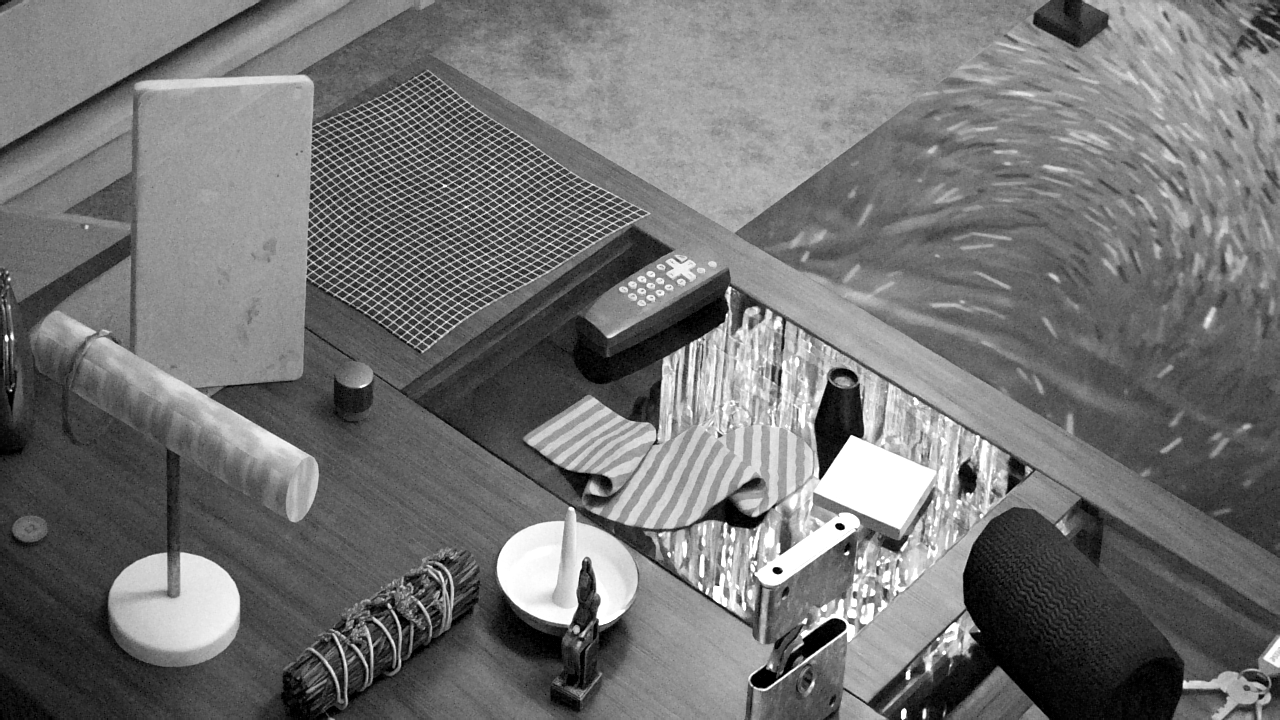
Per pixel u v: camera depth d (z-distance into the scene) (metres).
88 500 2.418
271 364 2.546
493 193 2.792
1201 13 3.361
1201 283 2.962
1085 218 3.030
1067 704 2.264
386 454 2.496
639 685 2.314
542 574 2.392
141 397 2.247
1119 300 2.928
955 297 2.907
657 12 5.128
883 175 3.055
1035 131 3.143
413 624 2.299
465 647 2.329
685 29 5.095
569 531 2.344
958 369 2.652
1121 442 2.759
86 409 2.505
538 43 5.021
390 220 2.746
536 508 2.461
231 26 4.792
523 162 2.834
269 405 2.530
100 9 4.478
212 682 2.274
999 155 3.103
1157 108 3.200
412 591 2.301
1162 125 3.176
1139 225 3.029
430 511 2.446
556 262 2.718
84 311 2.604
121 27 4.525
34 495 2.417
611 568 2.394
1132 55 3.278
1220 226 3.041
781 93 4.970
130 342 2.514
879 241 2.967
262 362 2.543
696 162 4.794
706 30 5.098
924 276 2.929
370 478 2.471
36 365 2.298
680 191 4.729
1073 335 2.877
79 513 2.405
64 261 3.699
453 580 2.331
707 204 4.709
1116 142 3.142
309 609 2.345
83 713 2.236
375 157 2.820
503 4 5.105
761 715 2.233
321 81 4.879
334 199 2.763
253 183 2.474
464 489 2.471
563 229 2.758
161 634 2.285
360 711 2.265
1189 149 3.145
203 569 2.345
